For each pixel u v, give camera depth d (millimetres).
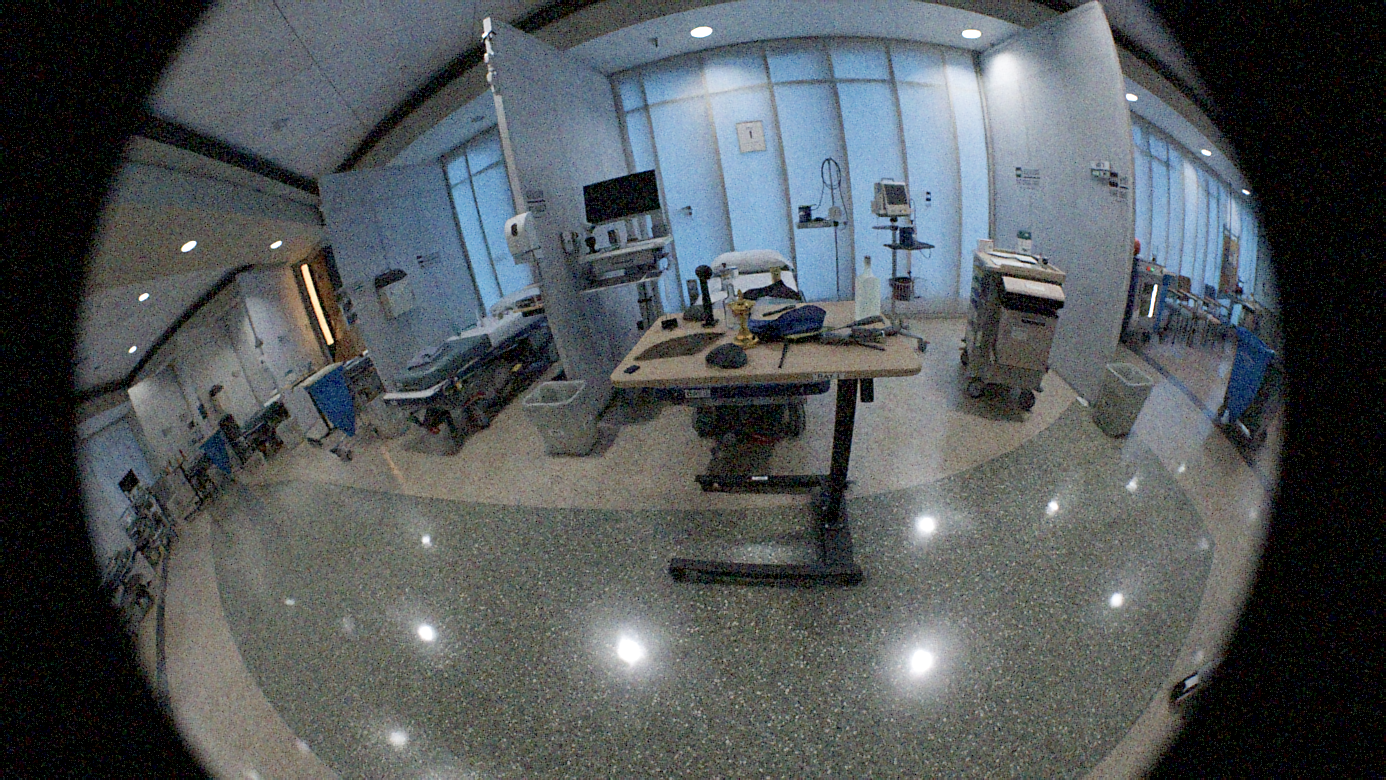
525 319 3154
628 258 2028
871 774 481
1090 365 1332
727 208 3022
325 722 516
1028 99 1200
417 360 2278
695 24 1773
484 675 912
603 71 2409
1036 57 859
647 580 1268
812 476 1500
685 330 1087
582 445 2060
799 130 2492
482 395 2629
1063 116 936
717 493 1632
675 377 812
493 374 2756
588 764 644
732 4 1496
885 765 490
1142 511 623
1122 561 551
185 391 2443
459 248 3786
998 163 1954
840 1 1328
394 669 866
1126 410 952
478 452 2305
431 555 1465
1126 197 685
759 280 2448
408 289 2951
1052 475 1099
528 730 737
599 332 2511
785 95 2348
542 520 1641
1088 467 1013
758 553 1292
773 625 1010
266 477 2478
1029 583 764
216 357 2713
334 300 4226
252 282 2516
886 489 1411
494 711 786
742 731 708
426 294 3356
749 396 1453
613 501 1699
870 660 803
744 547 1332
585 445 2073
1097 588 559
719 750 665
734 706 785
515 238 1659
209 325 2517
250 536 1505
